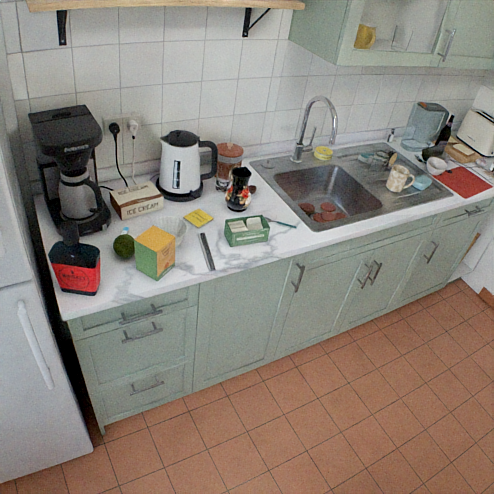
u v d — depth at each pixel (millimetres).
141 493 1575
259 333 1772
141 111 1477
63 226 1011
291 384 2060
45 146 1091
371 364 2211
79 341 1244
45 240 1291
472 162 2181
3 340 1008
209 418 1868
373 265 1866
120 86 1379
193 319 1458
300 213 1581
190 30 1365
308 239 1475
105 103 1390
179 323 1448
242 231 1360
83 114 1252
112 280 1209
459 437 1931
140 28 1280
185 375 1687
